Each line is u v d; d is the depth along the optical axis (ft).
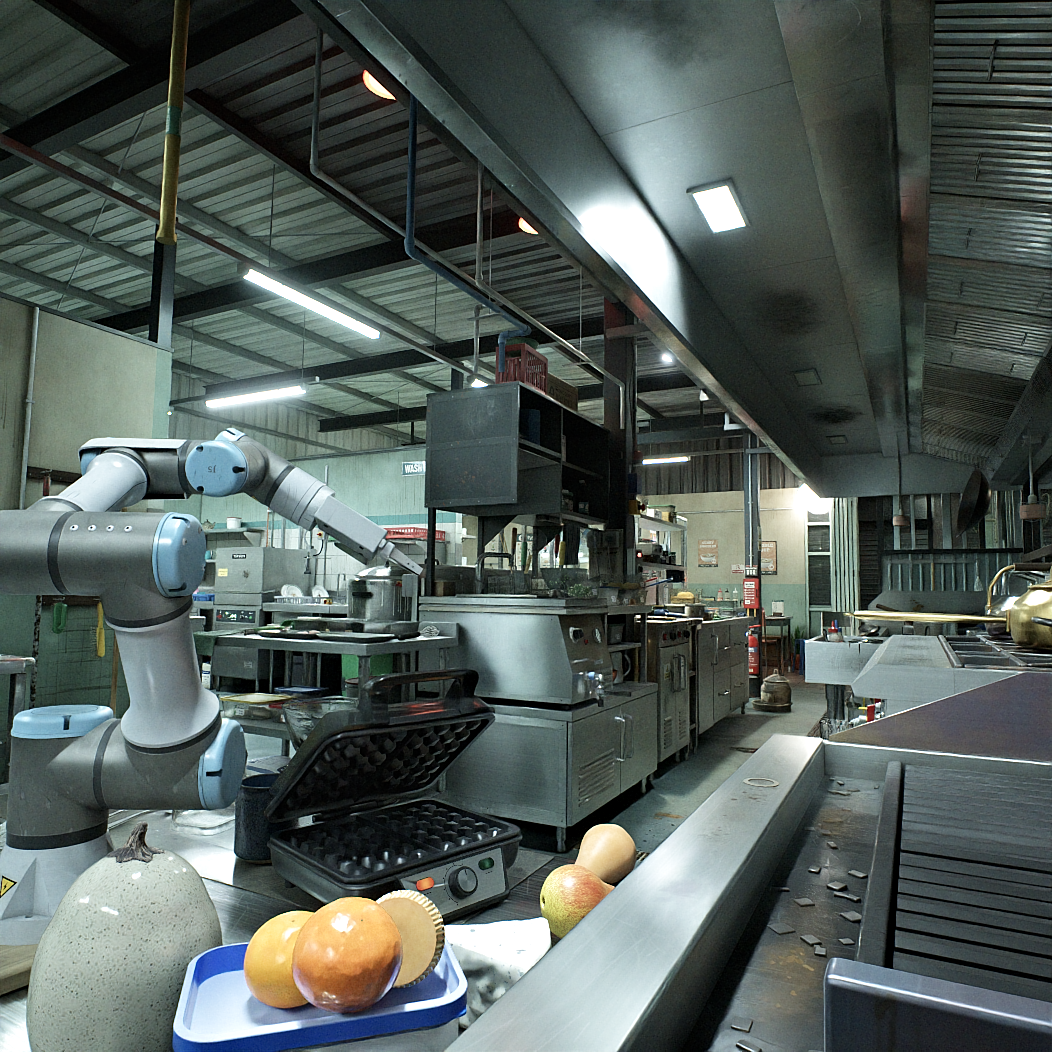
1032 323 10.519
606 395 13.890
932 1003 0.660
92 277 19.542
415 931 1.634
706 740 17.274
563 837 9.750
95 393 13.043
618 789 11.117
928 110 6.589
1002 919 1.143
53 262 18.631
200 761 2.356
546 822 9.751
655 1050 0.822
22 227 16.797
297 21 9.534
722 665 18.254
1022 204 7.583
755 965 1.120
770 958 1.142
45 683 12.142
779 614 33.021
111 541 2.034
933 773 2.075
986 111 6.353
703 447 37.690
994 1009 0.643
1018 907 1.195
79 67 11.552
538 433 11.613
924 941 1.063
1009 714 2.121
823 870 1.512
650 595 20.645
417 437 39.684
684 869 1.233
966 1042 0.644
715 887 1.158
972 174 7.387
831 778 2.252
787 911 1.314
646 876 1.200
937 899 1.246
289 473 3.007
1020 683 2.115
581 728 9.970
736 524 36.450
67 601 12.467
